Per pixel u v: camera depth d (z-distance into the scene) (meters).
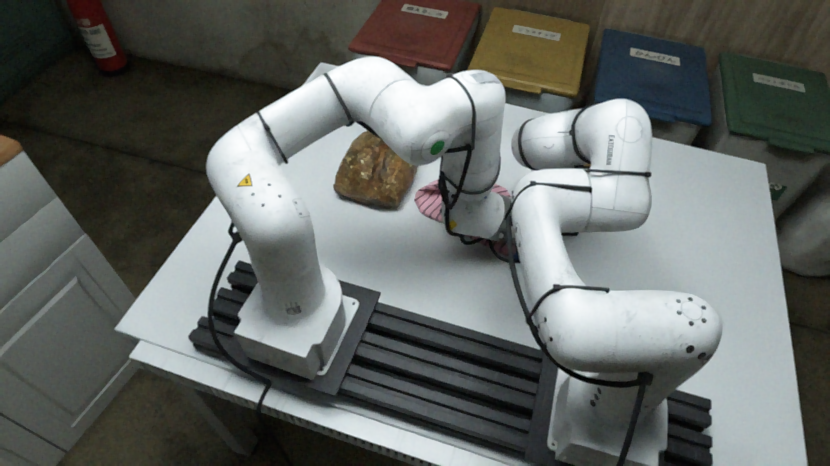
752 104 1.442
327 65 1.262
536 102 1.508
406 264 0.903
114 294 1.305
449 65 1.500
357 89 0.630
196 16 2.179
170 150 2.068
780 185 1.488
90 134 2.109
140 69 2.399
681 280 0.905
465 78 0.616
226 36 2.216
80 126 2.138
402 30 1.601
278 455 1.365
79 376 1.289
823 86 1.521
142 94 2.283
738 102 1.445
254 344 0.683
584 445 0.603
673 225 0.984
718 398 0.772
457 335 0.780
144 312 0.823
